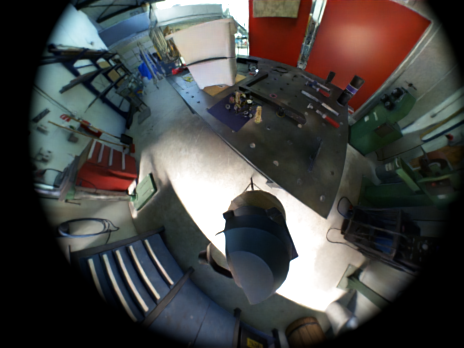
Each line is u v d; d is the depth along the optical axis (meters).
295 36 0.992
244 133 0.336
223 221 0.739
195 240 0.593
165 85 2.611
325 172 0.244
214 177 1.005
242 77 0.578
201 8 3.536
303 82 0.560
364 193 0.700
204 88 0.523
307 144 0.304
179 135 1.341
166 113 1.677
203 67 0.390
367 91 0.762
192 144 1.248
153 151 1.173
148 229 0.549
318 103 0.403
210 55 0.340
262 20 1.050
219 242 0.608
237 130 0.342
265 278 0.069
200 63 0.355
